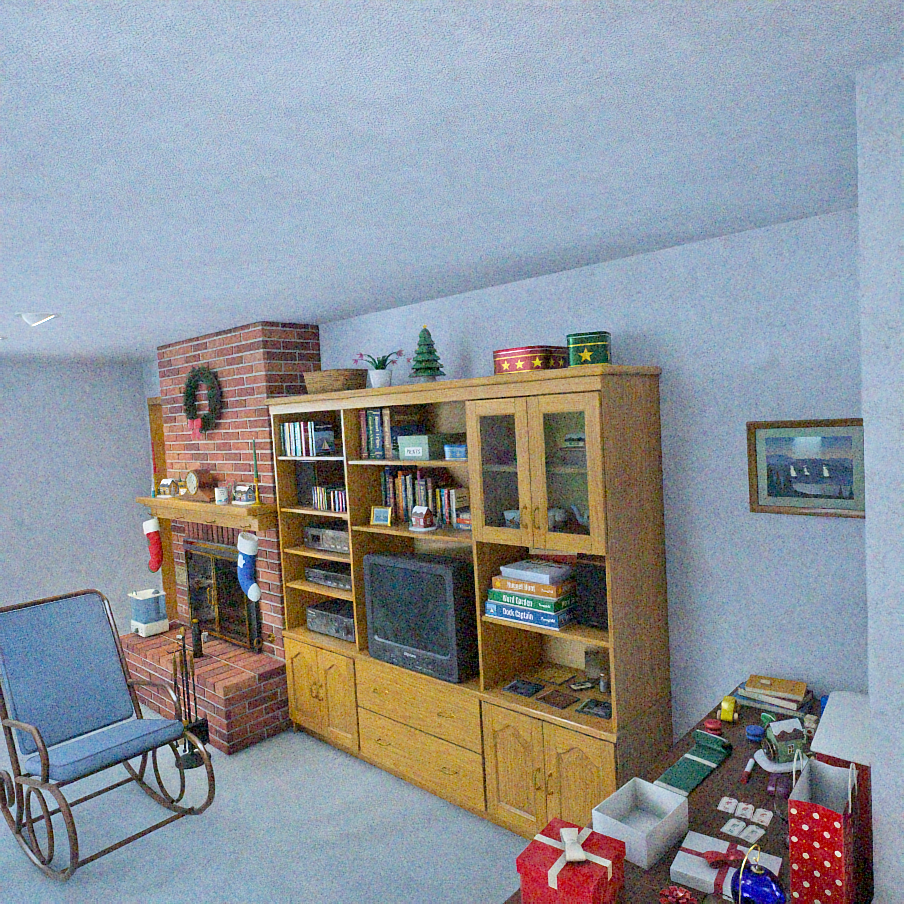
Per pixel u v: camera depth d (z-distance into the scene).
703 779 1.930
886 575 1.324
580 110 1.387
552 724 2.651
